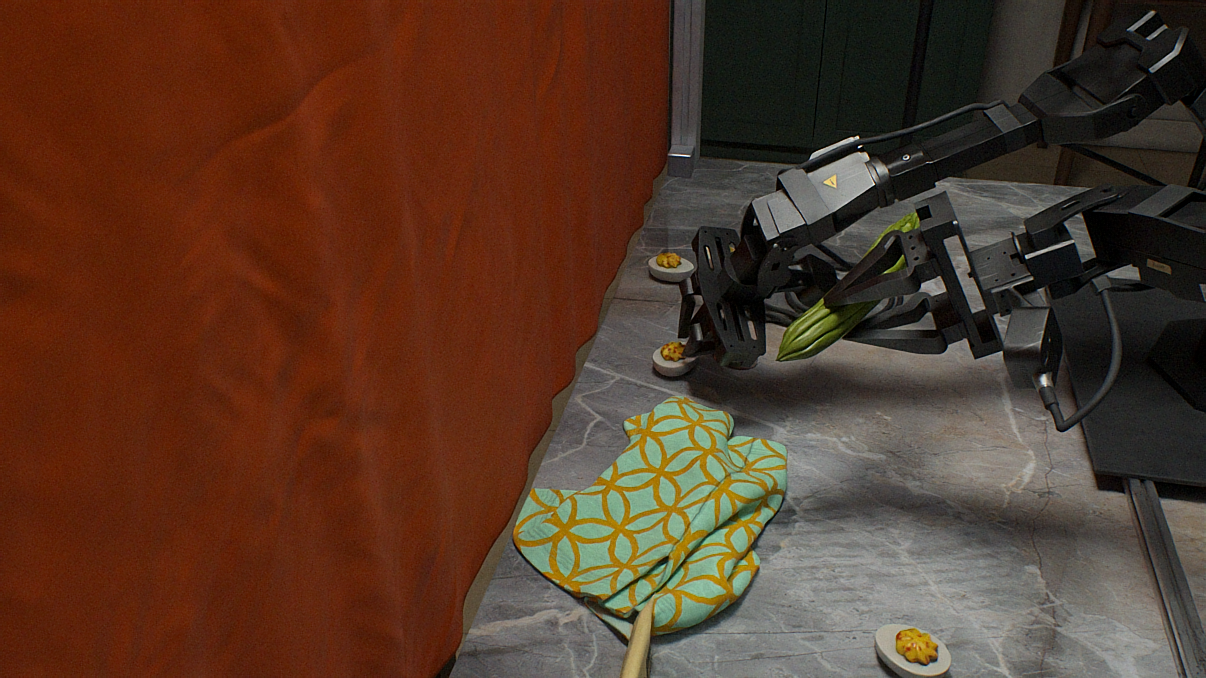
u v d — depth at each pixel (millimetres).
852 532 911
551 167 957
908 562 879
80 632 377
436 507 721
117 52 360
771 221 914
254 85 446
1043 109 868
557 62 923
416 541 708
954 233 732
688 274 1276
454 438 774
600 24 1088
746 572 850
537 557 878
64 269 350
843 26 3266
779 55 3370
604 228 1221
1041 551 889
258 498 489
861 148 914
